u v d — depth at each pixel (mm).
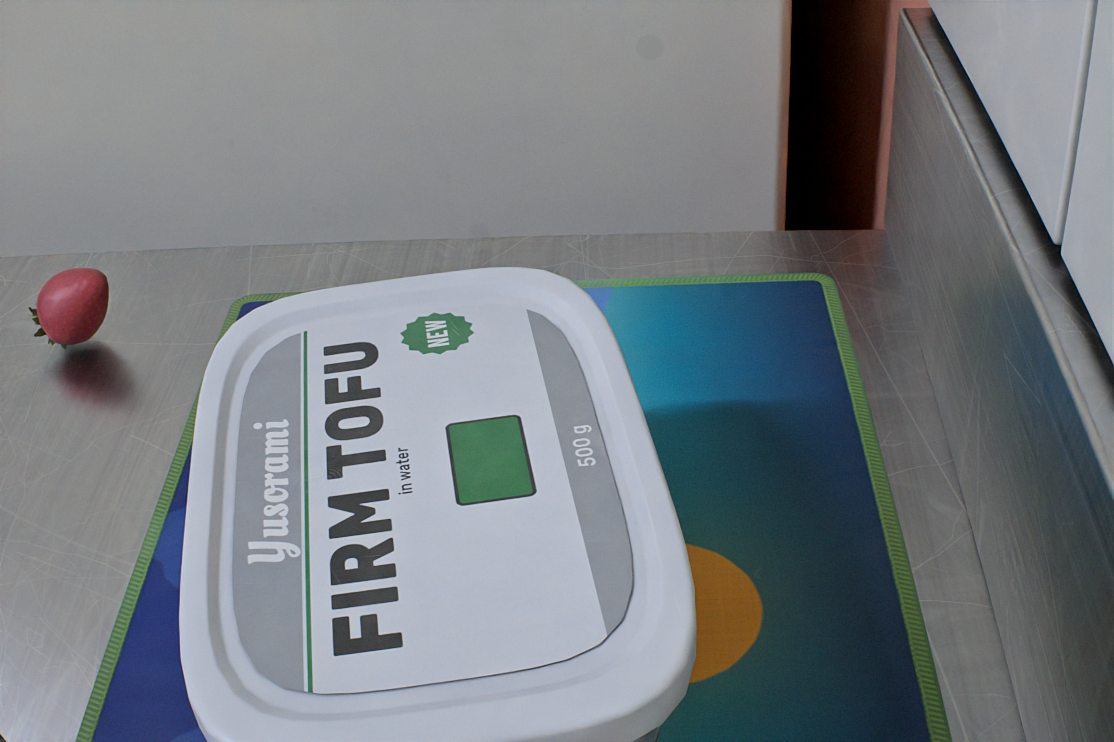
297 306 302
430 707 208
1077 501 236
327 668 216
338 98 501
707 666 290
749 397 367
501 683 212
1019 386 276
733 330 393
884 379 374
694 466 345
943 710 275
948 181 339
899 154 406
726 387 371
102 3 480
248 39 487
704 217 524
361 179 521
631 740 209
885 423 359
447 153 513
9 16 484
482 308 300
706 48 481
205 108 505
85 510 349
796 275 415
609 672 211
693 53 483
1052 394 252
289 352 290
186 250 457
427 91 497
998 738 271
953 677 286
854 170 599
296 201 529
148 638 306
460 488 251
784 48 480
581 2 473
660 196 519
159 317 424
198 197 529
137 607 315
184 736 282
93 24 485
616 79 491
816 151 733
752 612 303
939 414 360
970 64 339
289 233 538
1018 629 276
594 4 474
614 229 529
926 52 366
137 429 377
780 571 312
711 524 327
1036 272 272
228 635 224
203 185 526
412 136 509
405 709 208
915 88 376
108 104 506
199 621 224
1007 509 287
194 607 227
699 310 402
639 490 246
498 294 304
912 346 386
